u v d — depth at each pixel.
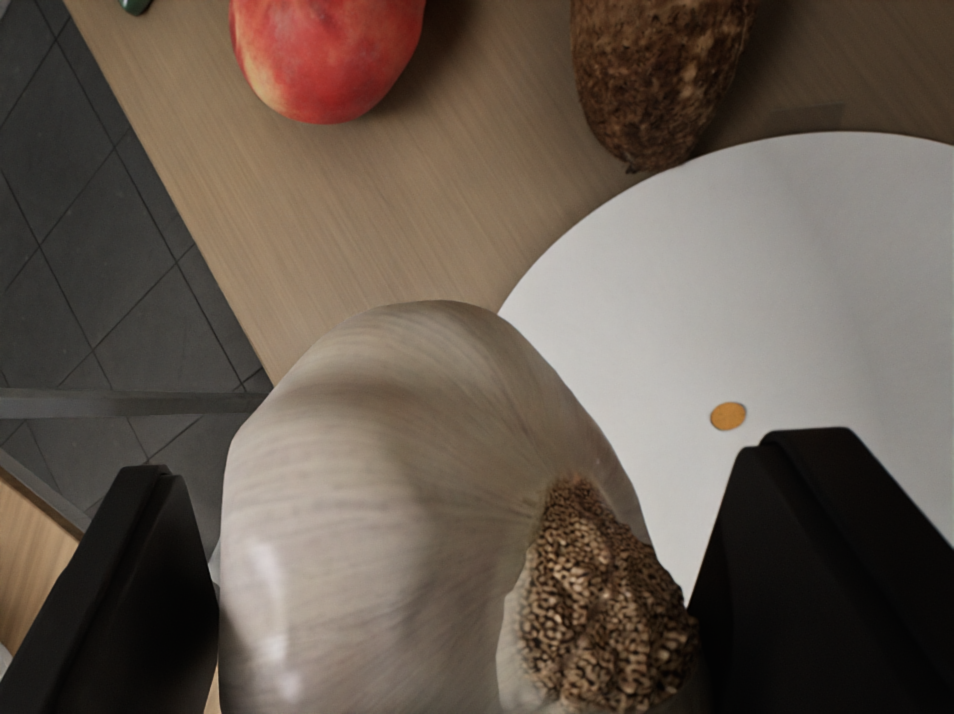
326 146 0.356
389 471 0.059
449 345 0.068
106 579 0.069
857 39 0.241
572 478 0.069
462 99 0.316
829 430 0.062
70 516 0.549
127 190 1.494
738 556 0.067
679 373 0.281
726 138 0.265
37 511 0.538
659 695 0.066
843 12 0.241
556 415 0.071
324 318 0.373
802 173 0.251
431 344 0.069
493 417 0.066
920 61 0.233
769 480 0.061
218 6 0.377
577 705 0.064
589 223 0.290
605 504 0.070
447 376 0.067
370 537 0.058
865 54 0.240
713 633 0.072
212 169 0.397
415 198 0.335
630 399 0.292
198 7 0.384
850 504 0.054
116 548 0.072
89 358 1.646
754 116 0.259
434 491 0.060
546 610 0.063
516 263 0.315
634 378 0.290
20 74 1.615
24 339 1.766
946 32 0.229
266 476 0.062
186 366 1.485
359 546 0.058
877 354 0.248
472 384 0.067
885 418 0.249
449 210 0.327
